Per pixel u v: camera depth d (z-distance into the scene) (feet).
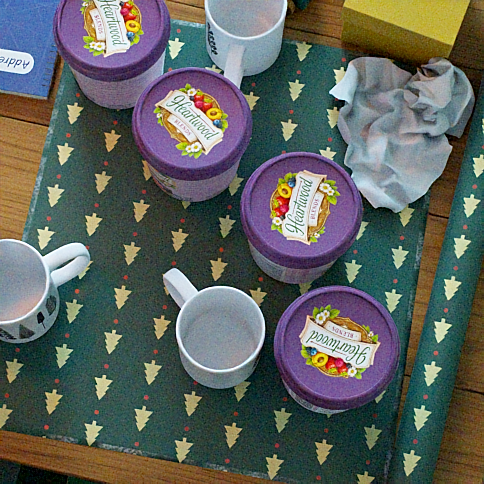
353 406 3.688
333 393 3.673
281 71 4.355
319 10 4.425
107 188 4.223
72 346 4.068
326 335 3.721
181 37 4.383
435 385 3.920
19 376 4.037
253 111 4.310
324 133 4.293
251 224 3.803
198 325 4.070
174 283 3.869
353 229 3.809
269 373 4.056
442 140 4.227
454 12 4.135
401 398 4.043
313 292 3.751
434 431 3.889
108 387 4.033
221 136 3.892
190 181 3.943
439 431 3.903
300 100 4.326
